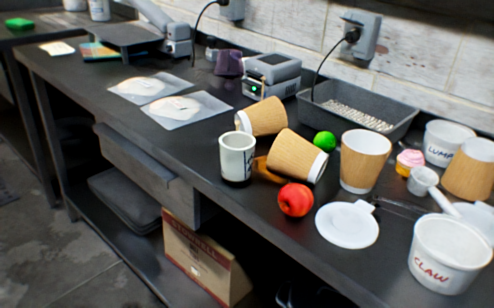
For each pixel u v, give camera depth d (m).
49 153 2.063
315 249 0.663
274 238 0.716
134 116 1.031
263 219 0.720
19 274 1.626
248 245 1.247
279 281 1.448
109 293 1.578
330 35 1.187
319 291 1.115
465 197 0.811
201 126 1.010
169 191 0.963
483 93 0.949
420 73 1.038
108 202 1.687
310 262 0.667
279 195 0.721
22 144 2.119
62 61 1.341
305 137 0.999
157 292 1.375
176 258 1.449
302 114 1.040
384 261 0.650
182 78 1.285
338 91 1.158
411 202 0.795
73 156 2.055
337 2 1.132
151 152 0.942
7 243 1.765
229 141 0.810
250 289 1.396
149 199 1.717
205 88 1.227
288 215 0.733
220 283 1.288
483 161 0.773
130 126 0.983
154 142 0.925
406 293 0.597
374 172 0.767
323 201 0.777
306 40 1.254
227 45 1.499
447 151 0.889
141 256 1.504
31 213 1.943
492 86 0.929
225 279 1.254
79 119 2.238
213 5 1.498
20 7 2.229
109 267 1.692
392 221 0.740
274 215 0.731
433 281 0.591
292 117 1.094
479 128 0.984
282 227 0.704
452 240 0.656
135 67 1.341
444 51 0.976
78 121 2.240
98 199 1.773
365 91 1.097
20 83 1.619
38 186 2.127
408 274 0.630
